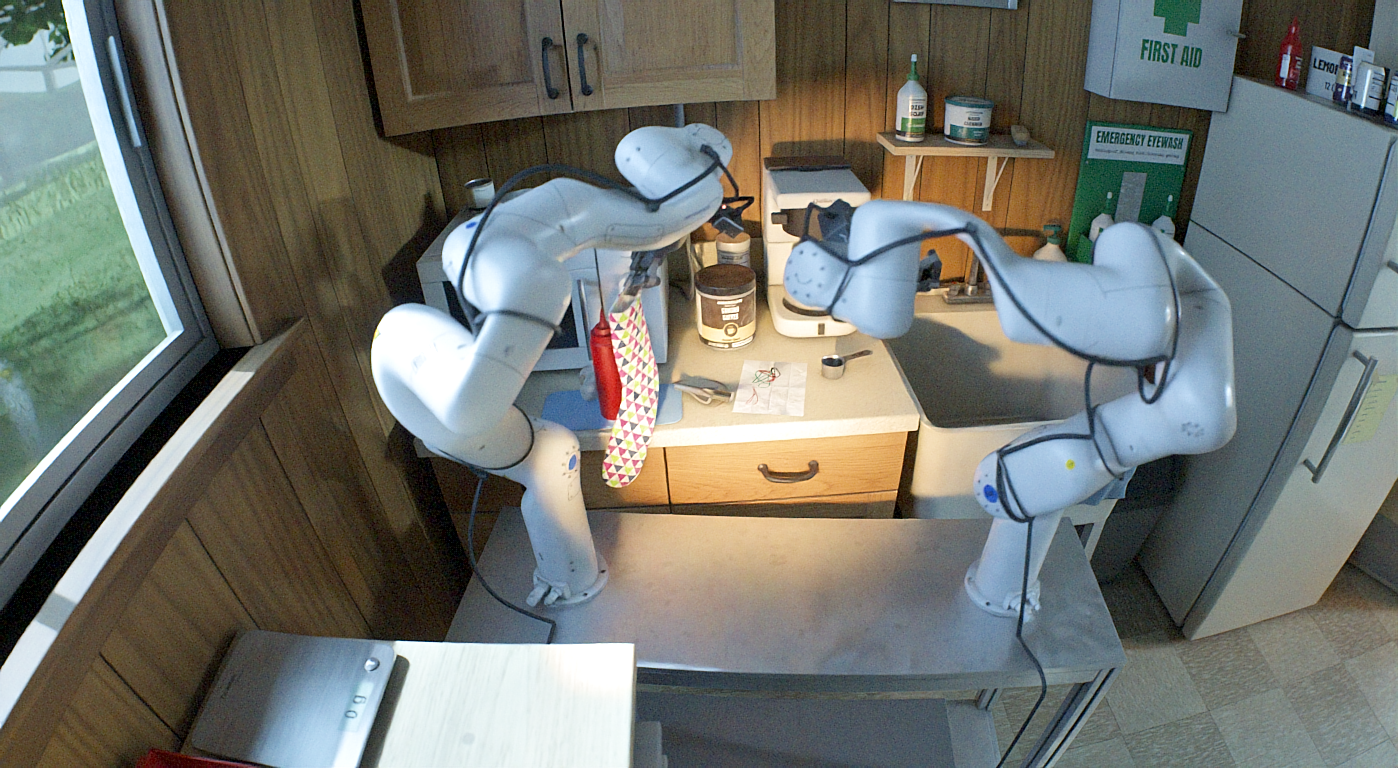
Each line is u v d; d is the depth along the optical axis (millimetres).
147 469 587
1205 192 1459
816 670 908
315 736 569
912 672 889
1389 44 1154
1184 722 1411
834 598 1017
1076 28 1342
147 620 556
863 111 1473
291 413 894
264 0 777
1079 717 949
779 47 1392
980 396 1755
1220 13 1176
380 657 657
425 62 1112
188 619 622
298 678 627
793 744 1306
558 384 1309
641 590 1055
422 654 682
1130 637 1674
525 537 1165
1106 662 852
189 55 621
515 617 1014
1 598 411
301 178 925
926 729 1301
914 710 1345
